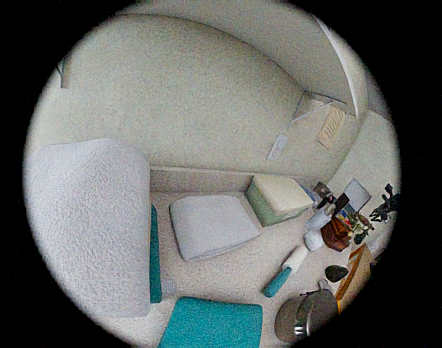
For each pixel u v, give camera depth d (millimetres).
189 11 84
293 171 598
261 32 113
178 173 334
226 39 164
